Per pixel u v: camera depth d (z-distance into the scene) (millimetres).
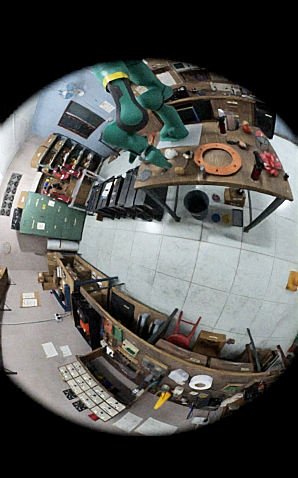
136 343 581
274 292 484
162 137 478
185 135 396
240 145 213
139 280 1566
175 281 1252
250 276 732
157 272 1407
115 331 708
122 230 1856
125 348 589
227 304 846
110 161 2503
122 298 1344
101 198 1530
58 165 1847
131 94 74
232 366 230
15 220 1181
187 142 403
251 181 240
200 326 977
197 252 1129
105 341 740
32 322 685
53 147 1406
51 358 408
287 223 406
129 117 141
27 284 1353
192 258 1158
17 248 1520
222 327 811
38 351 372
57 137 1278
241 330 646
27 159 995
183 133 384
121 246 1839
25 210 1361
